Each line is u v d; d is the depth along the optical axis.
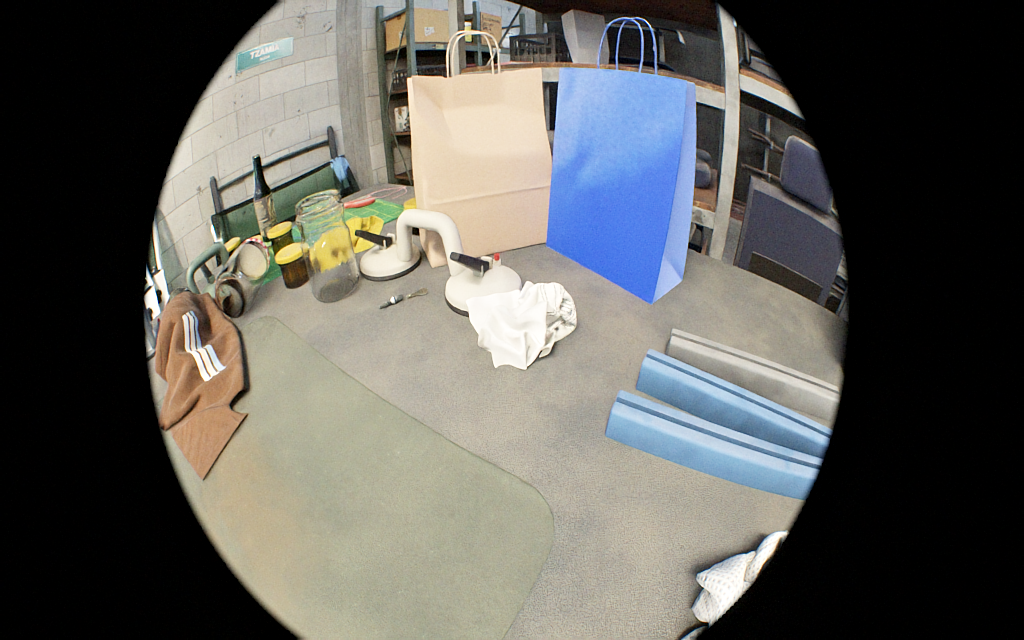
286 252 0.552
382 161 2.742
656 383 0.336
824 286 0.759
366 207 0.917
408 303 0.513
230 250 0.638
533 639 0.169
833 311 1.832
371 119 2.495
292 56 1.667
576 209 0.561
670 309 0.472
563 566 0.216
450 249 0.504
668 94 0.366
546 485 0.277
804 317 0.430
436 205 0.545
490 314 0.417
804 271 0.815
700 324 0.439
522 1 1.253
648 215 0.451
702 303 0.481
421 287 0.548
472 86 0.510
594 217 0.534
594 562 0.215
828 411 0.249
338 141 2.315
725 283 0.527
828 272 0.718
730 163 0.786
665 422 0.276
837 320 0.408
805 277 0.819
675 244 0.493
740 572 0.131
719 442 0.248
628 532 0.231
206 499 0.218
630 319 0.458
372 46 2.196
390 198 0.971
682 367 0.328
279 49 1.541
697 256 0.611
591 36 1.218
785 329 0.411
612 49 3.694
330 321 0.484
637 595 0.185
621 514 0.246
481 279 0.490
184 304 0.394
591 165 0.510
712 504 0.232
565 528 0.243
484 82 0.513
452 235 0.496
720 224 0.892
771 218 0.833
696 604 0.145
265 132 1.760
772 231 0.855
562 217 0.592
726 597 0.117
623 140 0.448
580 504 0.259
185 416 0.301
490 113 0.538
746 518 0.208
